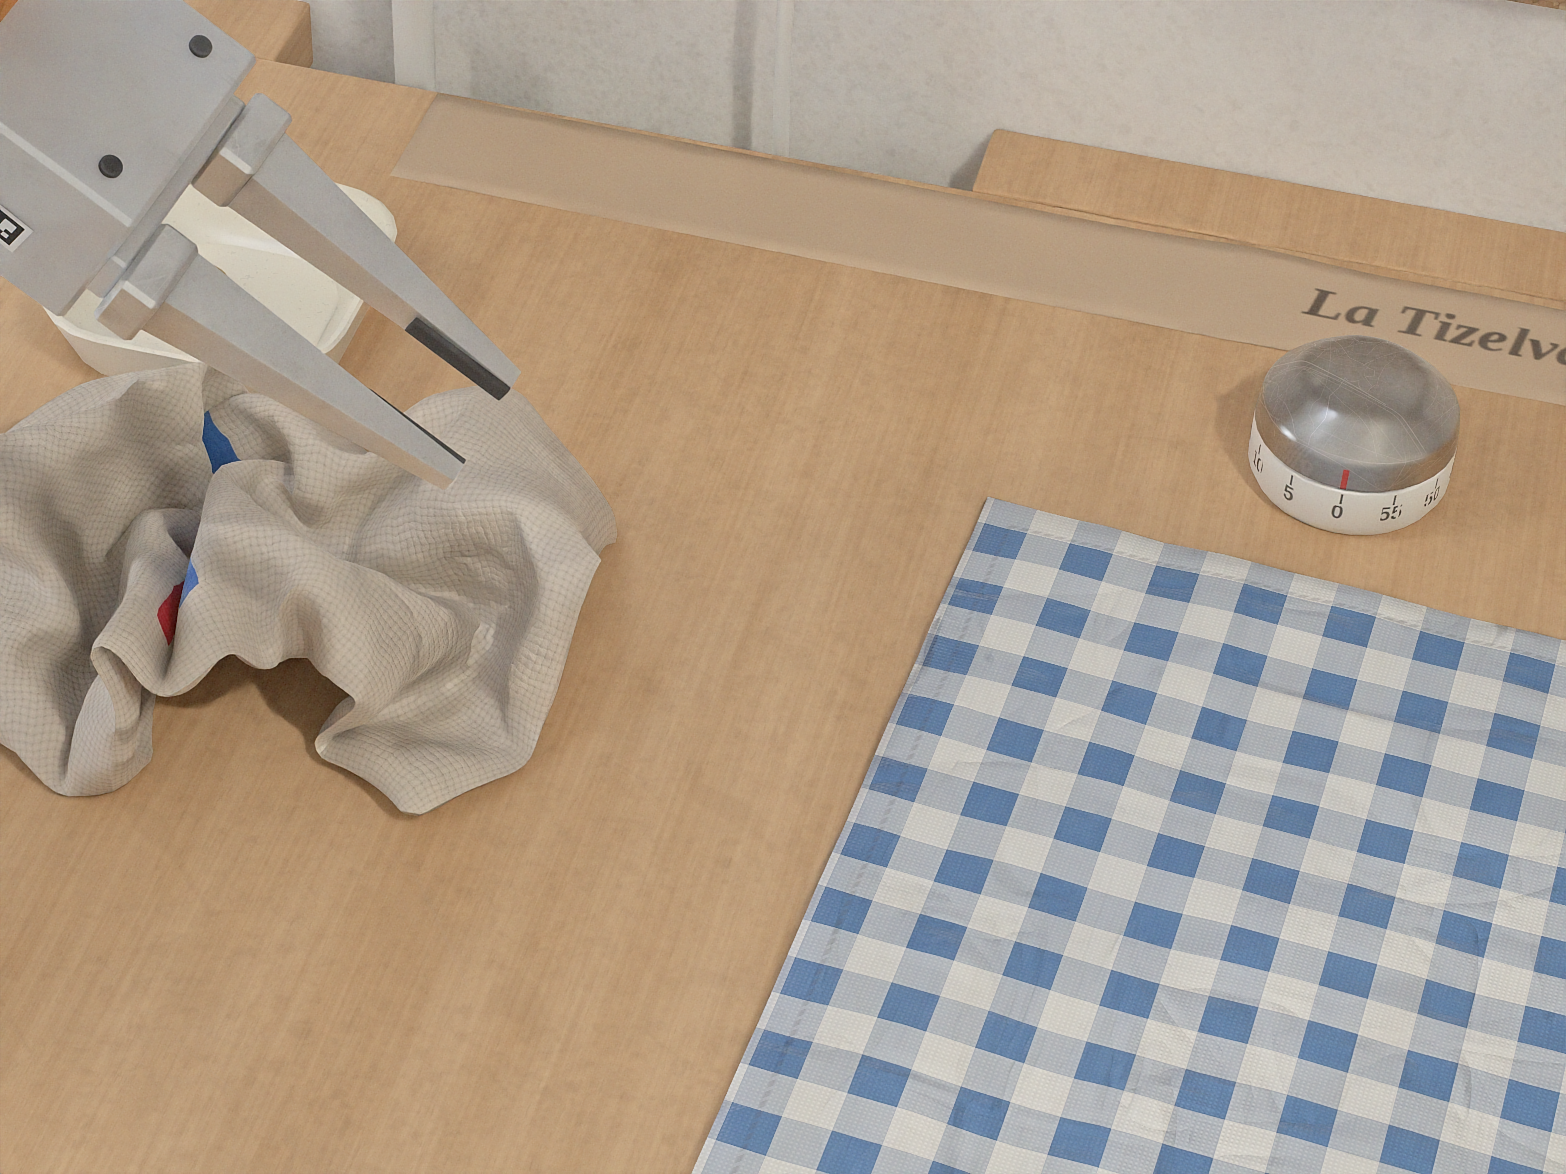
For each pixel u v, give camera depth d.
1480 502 1.221
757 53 1.377
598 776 1.108
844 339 1.271
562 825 1.092
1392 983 1.054
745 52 1.378
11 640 1.093
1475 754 1.126
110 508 1.142
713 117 1.403
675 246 1.307
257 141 0.931
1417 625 1.167
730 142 1.409
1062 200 1.337
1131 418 1.246
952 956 1.053
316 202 0.938
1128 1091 1.020
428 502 1.124
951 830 1.093
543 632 1.101
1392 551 1.200
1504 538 1.208
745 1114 1.007
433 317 0.947
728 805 1.101
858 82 1.374
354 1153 0.997
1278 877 1.084
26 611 1.098
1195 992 1.049
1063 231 1.323
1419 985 1.055
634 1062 1.025
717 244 1.309
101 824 1.084
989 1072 1.022
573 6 1.384
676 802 1.101
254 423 1.158
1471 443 1.244
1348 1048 1.035
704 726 1.126
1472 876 1.088
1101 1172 0.998
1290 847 1.094
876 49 1.362
